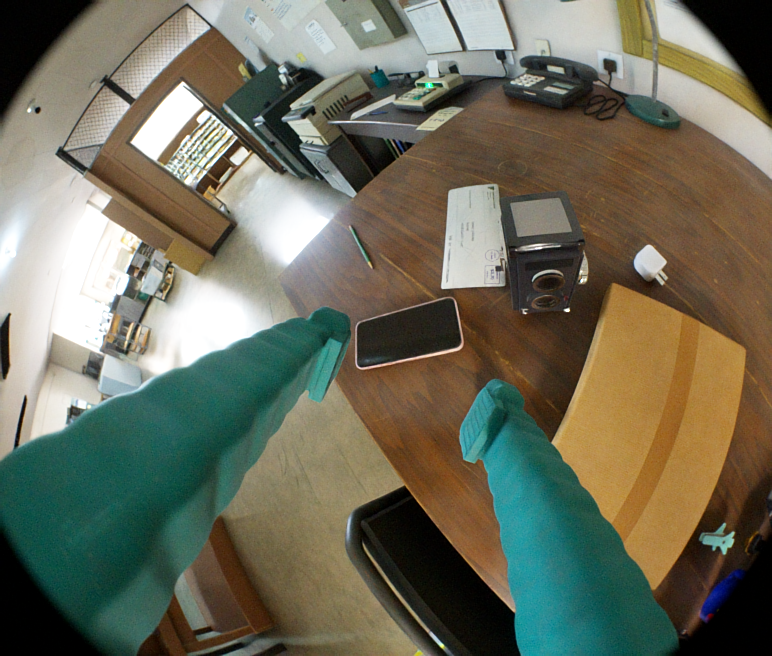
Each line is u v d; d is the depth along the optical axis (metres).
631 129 0.300
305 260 0.588
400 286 0.430
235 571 1.090
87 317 6.372
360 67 1.141
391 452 0.333
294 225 2.273
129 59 0.808
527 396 0.281
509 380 0.299
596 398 0.202
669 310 0.179
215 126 4.320
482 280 0.361
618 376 0.197
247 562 1.170
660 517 0.112
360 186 1.689
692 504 0.092
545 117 0.423
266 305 1.981
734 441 0.095
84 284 6.479
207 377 0.055
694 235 0.200
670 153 0.239
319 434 1.310
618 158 0.305
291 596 0.951
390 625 0.701
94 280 6.919
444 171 0.491
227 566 1.082
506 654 0.131
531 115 0.445
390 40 0.793
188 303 3.137
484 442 0.131
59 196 1.462
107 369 2.926
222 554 1.141
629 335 0.202
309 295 0.531
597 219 0.303
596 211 0.307
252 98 1.729
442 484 0.286
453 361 0.343
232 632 0.629
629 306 0.210
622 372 0.195
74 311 5.737
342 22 0.709
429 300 0.395
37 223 1.131
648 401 0.169
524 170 0.399
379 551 0.251
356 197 0.595
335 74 1.359
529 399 0.278
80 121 0.862
